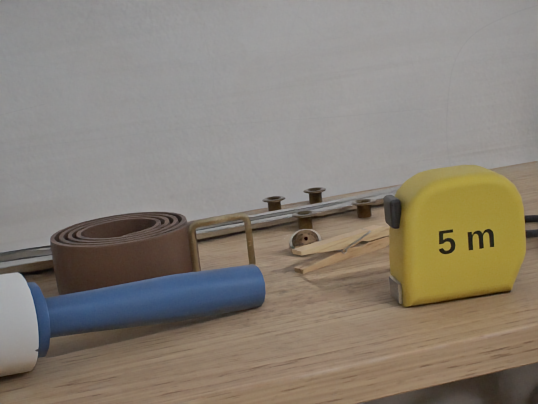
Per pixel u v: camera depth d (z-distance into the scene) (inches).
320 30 33.55
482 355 20.72
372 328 21.77
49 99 31.53
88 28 31.51
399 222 22.64
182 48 32.40
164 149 32.77
